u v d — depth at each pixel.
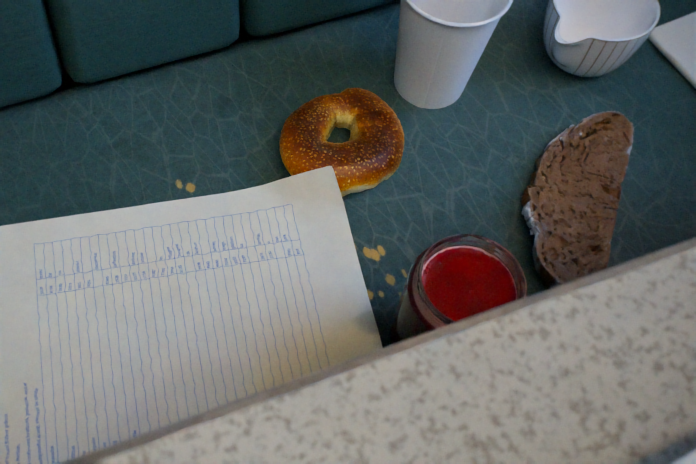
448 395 0.287
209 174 0.682
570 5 0.747
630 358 0.295
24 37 0.646
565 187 0.666
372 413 0.283
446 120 0.714
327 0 0.731
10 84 0.677
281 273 0.636
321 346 0.607
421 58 0.667
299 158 0.659
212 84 0.729
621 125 0.696
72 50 0.677
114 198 0.668
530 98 0.728
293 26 0.742
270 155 0.692
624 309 0.305
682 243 0.320
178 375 0.594
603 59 0.694
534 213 0.648
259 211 0.663
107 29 0.669
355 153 0.657
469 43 0.643
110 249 0.644
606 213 0.655
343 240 0.650
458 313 0.531
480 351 0.295
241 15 0.732
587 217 0.653
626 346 0.297
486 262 0.550
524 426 0.282
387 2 0.763
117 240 0.648
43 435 0.570
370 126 0.677
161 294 0.626
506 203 0.673
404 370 0.291
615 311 0.304
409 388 0.288
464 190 0.679
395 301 0.627
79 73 0.698
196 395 0.587
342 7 0.744
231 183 0.678
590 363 0.294
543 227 0.643
